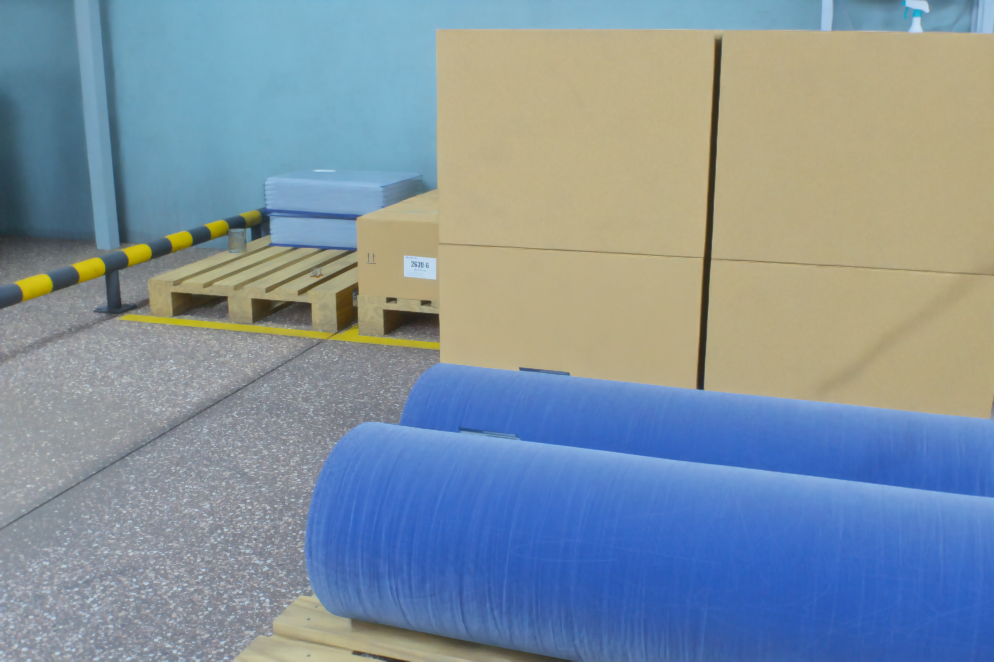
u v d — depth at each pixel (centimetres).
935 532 133.9
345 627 168.1
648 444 173.7
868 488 143.7
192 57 517.1
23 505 244.5
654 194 219.3
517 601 145.8
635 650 143.2
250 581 211.1
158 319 406.2
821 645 132.9
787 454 167.3
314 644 167.3
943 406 214.1
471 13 468.9
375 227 374.3
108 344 373.2
